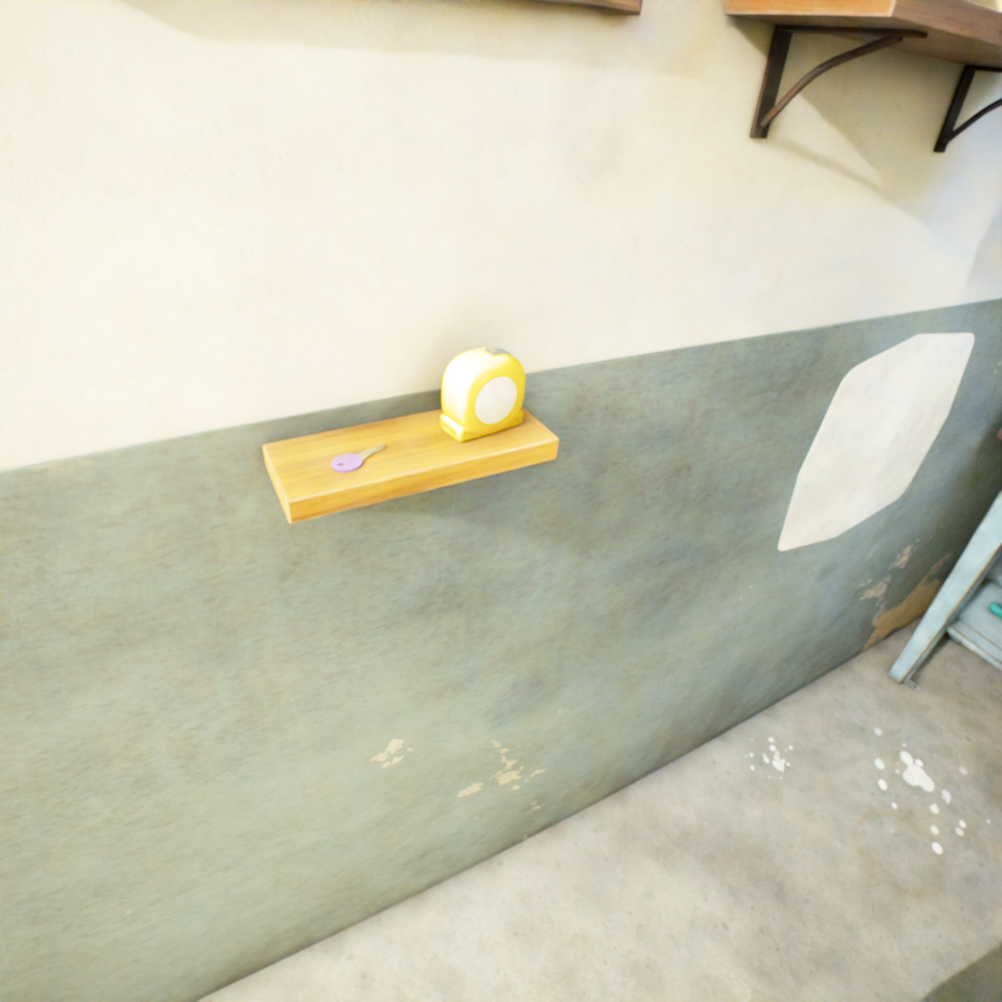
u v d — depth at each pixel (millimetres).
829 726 1585
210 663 626
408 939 1133
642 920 1186
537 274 567
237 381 488
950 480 1387
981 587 1695
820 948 1153
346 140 430
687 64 521
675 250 629
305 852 914
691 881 1252
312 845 912
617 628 984
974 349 1087
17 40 319
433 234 500
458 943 1134
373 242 480
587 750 1193
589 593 890
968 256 911
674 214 603
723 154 591
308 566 621
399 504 634
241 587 595
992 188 846
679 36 503
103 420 453
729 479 907
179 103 372
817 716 1609
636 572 920
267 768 762
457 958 1113
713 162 591
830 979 1109
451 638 794
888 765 1496
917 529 1451
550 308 595
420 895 1200
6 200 355
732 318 726
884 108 660
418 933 1143
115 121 361
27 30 319
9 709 540
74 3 323
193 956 932
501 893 1214
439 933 1146
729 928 1179
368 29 398
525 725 1015
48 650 528
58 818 640
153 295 424
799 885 1252
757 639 1308
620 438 741
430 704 852
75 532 485
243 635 628
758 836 1337
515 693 944
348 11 387
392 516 638
